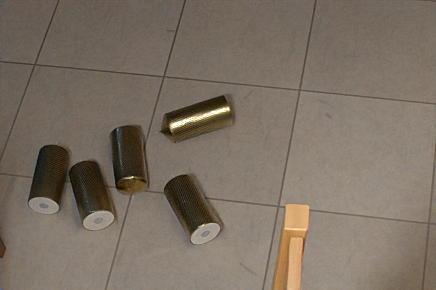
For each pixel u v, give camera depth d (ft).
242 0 8.507
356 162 7.536
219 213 7.382
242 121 7.819
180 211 7.199
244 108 7.885
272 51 8.179
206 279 7.094
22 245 7.354
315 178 7.486
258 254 7.173
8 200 7.578
